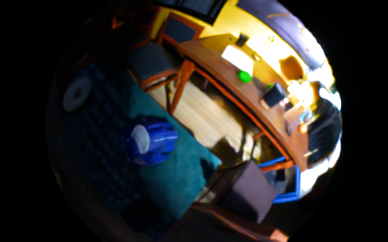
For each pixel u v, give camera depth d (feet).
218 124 4.475
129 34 3.421
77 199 1.722
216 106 4.812
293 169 5.030
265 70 2.470
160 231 1.331
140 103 2.136
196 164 2.012
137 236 2.057
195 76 5.172
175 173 1.841
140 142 1.629
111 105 1.920
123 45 3.061
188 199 1.717
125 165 1.629
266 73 2.404
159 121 1.885
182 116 4.130
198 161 2.045
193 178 1.894
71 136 1.383
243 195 2.045
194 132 4.027
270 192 2.255
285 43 2.300
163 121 1.974
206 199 3.216
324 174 2.969
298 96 3.054
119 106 1.970
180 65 3.532
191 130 4.022
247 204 1.980
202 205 2.162
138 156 1.498
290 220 3.541
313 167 1.848
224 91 2.068
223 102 5.038
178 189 1.744
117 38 3.152
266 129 1.985
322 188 2.388
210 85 5.225
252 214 1.901
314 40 1.093
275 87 1.439
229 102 5.165
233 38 2.757
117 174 1.523
